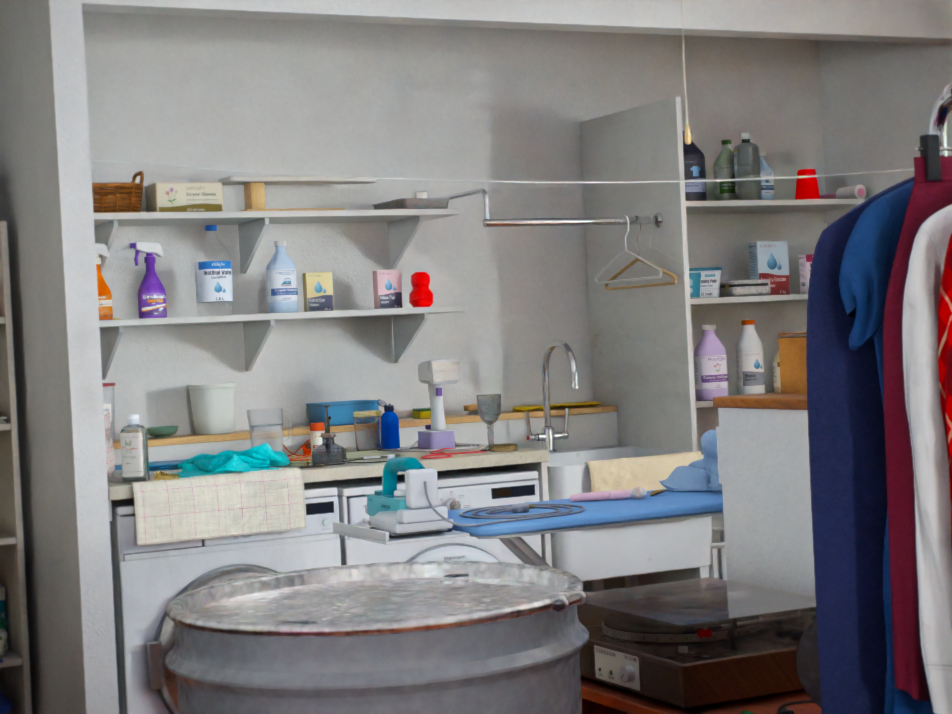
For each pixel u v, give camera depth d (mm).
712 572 5867
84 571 4321
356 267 5521
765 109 6237
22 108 4630
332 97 5492
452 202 5675
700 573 5210
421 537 3326
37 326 4604
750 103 6209
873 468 2316
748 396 3410
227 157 5335
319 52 5474
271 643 2378
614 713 3318
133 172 5203
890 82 6006
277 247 5226
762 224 6226
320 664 2355
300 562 4628
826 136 6331
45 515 4628
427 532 3359
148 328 5217
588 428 5709
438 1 4776
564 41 5871
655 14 5089
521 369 5782
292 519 4584
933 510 2138
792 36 5382
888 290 2225
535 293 5809
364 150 5538
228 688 2406
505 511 3546
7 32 4745
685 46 6088
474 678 2372
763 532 3363
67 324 4309
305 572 2916
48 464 4568
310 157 5456
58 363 4411
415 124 5620
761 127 6229
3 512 4884
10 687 4909
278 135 5409
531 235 5805
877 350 2253
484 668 2382
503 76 5765
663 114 5421
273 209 5183
